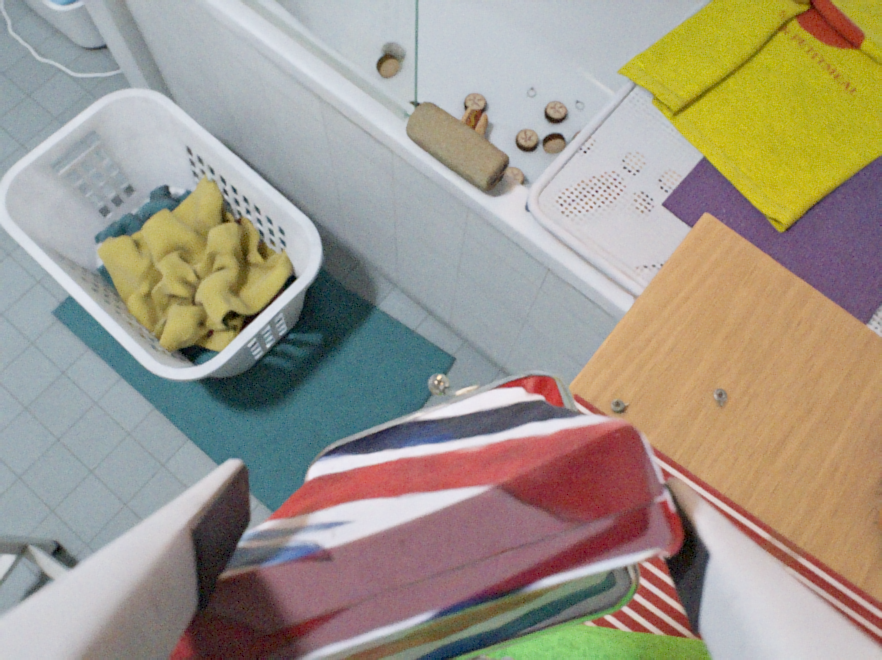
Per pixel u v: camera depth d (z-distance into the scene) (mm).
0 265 1516
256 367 1463
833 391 574
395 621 127
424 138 958
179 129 1387
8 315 1480
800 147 963
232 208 1488
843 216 935
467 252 1160
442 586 126
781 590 108
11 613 97
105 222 1530
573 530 123
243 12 1063
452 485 141
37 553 1206
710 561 122
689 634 504
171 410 1426
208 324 1403
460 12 1613
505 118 1531
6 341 1461
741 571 114
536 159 1501
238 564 141
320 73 1033
